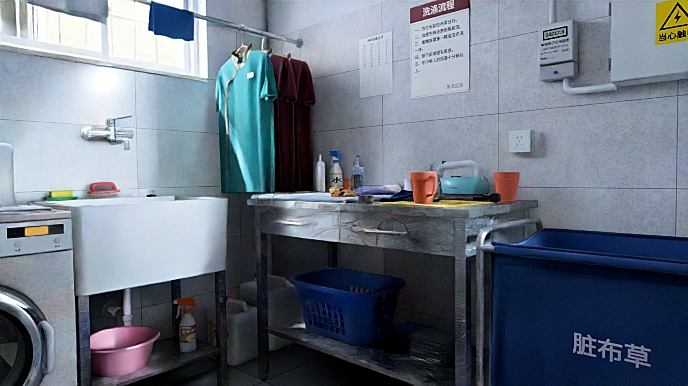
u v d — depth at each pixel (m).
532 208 1.818
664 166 1.523
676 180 1.502
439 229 1.489
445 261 2.089
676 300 1.047
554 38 1.680
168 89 2.417
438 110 2.086
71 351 1.505
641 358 1.095
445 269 2.091
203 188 2.576
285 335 2.092
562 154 1.736
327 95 2.552
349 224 1.752
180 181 2.475
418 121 2.160
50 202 1.941
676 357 1.049
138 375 1.807
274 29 2.840
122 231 1.716
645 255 1.469
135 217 1.748
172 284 2.343
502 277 1.322
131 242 1.742
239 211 2.754
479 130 1.956
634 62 1.471
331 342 1.986
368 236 1.690
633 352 1.107
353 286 2.294
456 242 1.449
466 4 1.972
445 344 1.721
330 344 1.963
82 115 2.118
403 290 2.252
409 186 2.090
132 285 1.754
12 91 1.921
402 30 2.202
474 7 1.952
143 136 2.325
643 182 1.564
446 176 2.070
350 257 2.480
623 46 1.490
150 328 2.005
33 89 1.976
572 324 1.198
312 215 1.887
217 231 2.013
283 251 2.855
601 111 1.642
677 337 1.047
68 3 1.785
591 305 1.165
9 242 1.374
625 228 1.605
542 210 1.793
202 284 2.582
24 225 1.401
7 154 1.639
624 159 1.600
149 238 1.792
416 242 1.550
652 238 1.454
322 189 2.373
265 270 2.152
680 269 1.021
